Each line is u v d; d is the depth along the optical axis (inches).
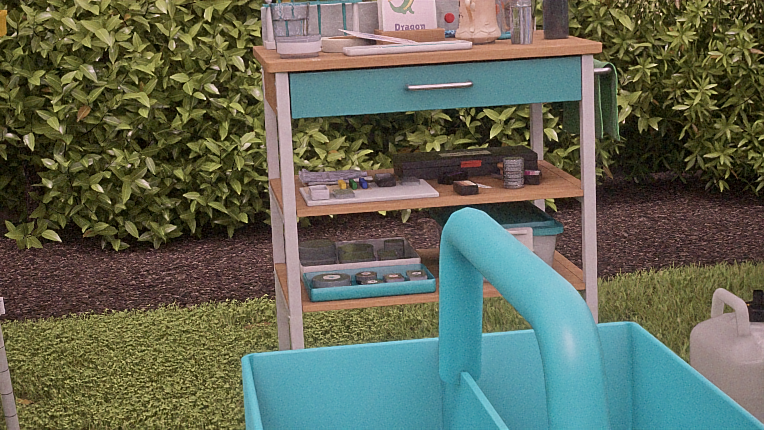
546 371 14.47
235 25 188.83
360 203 100.32
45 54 165.62
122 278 162.27
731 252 161.07
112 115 178.05
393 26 108.12
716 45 181.53
